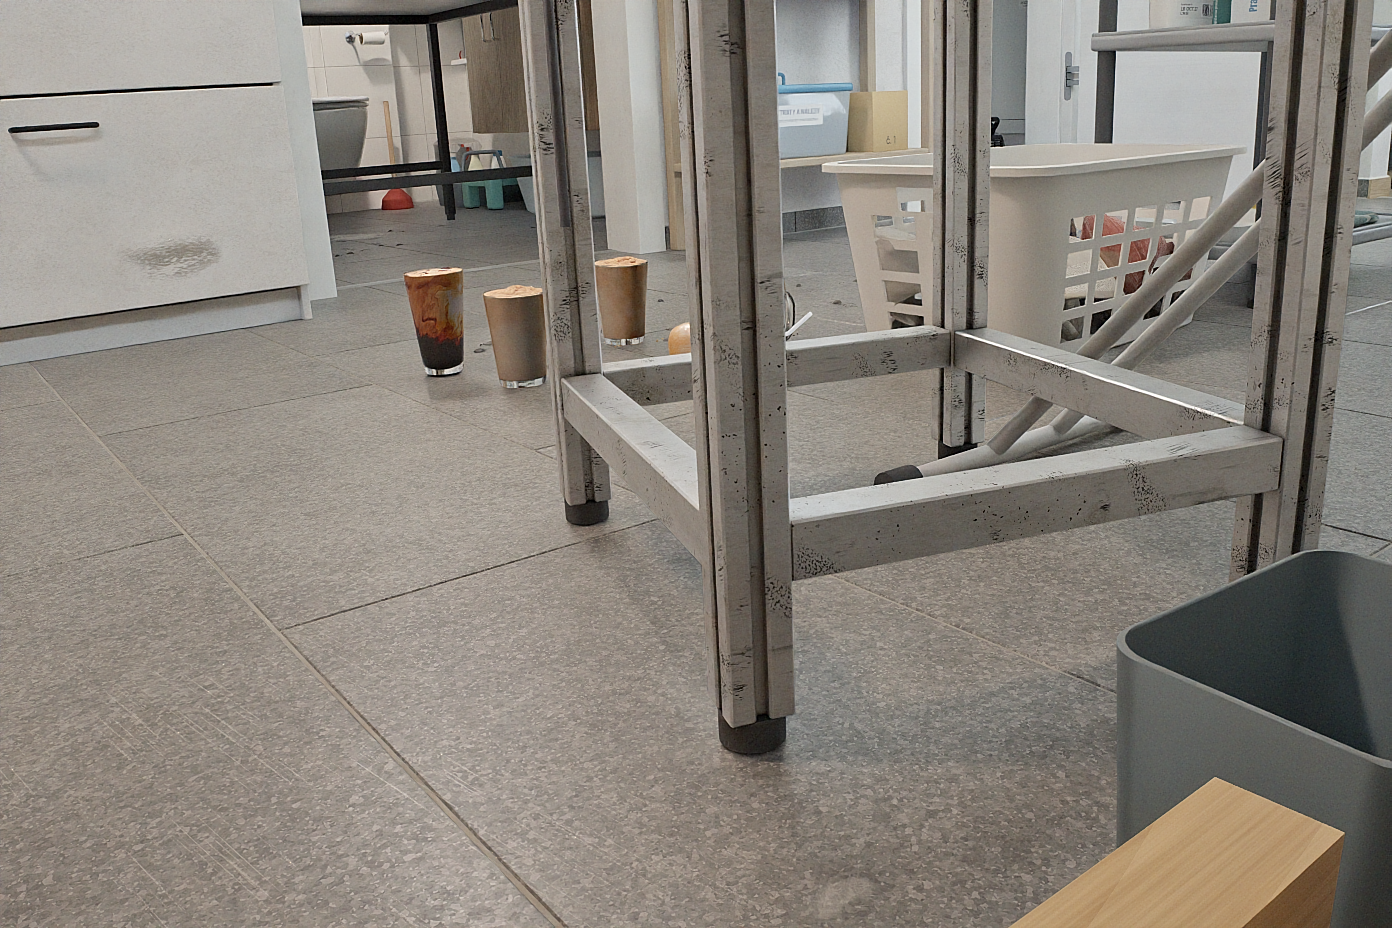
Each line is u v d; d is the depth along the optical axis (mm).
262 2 2028
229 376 1746
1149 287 946
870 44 3221
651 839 588
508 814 615
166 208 2006
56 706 752
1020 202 1428
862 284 1679
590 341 995
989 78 1051
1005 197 1434
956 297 1101
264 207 2108
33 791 653
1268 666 473
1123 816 418
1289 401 723
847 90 2908
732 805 614
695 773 645
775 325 592
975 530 670
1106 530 967
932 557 930
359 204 4927
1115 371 922
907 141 3101
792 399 1442
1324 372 725
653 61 2851
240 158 2063
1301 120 681
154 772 669
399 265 2978
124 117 1934
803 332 1852
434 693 749
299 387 1647
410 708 731
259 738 702
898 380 1511
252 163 2078
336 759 676
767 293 586
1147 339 1069
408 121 5161
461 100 5291
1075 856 557
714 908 535
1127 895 179
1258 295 735
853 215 1642
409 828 606
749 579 627
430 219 4302
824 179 3283
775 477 615
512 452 1276
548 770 655
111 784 657
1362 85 675
